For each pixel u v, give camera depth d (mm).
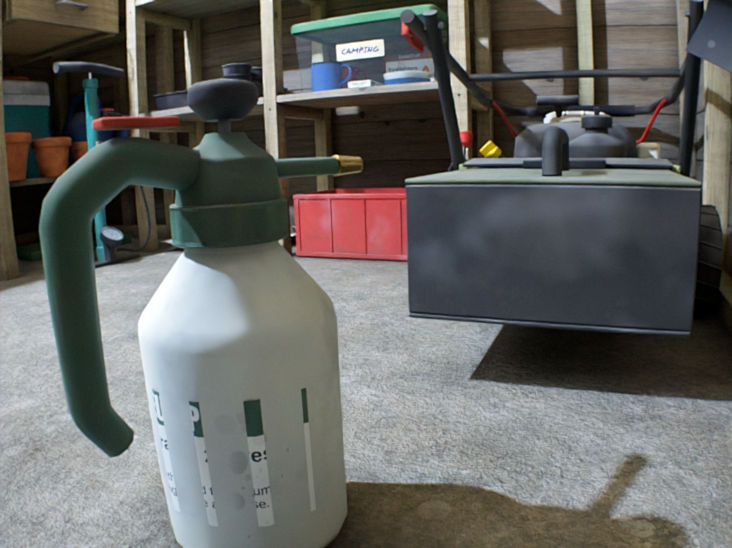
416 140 1647
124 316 973
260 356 303
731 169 927
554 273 560
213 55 1863
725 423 494
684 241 503
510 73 1039
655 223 511
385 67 1494
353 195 1421
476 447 496
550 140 579
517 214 563
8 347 799
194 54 1848
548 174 580
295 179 1831
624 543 345
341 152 1748
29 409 580
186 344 299
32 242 2082
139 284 1243
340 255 1470
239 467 311
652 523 362
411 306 631
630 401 566
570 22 1407
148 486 439
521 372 667
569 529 369
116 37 1914
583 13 1349
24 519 378
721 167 944
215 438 308
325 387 339
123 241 1930
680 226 501
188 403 306
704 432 482
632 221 519
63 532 368
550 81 1463
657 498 391
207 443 309
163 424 322
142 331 321
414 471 461
